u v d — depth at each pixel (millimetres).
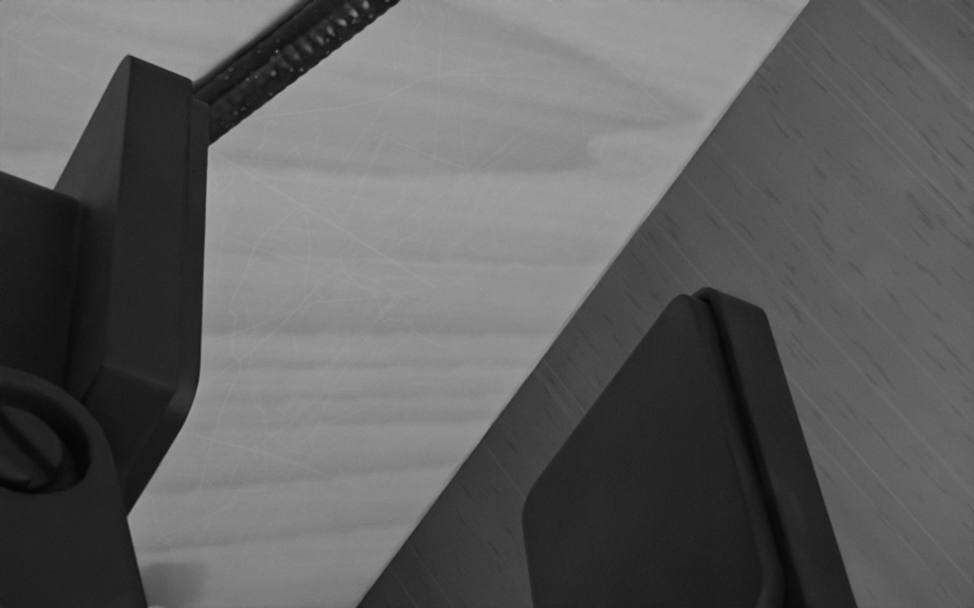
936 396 326
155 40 215
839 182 340
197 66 221
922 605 325
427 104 246
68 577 120
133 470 138
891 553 329
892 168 333
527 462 381
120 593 121
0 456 125
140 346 134
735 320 177
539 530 190
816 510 161
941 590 323
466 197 263
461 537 391
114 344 133
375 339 275
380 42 234
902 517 329
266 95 220
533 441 380
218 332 255
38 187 156
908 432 329
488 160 260
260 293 254
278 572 304
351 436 288
